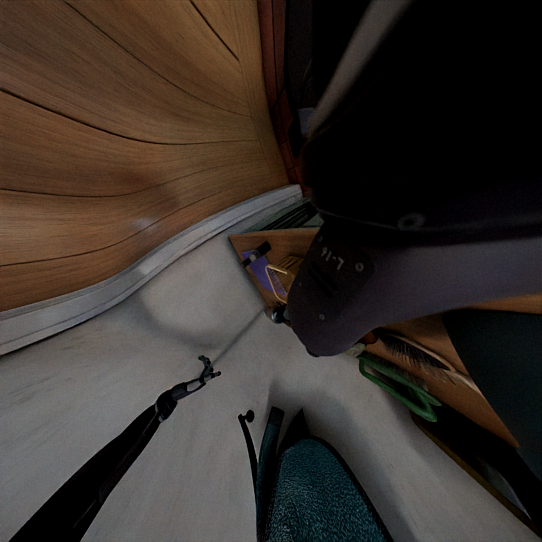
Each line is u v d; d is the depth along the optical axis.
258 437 0.330
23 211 0.240
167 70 0.317
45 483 0.334
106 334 0.299
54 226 0.253
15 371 0.252
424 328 0.156
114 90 0.274
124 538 0.339
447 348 0.155
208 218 0.496
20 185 0.237
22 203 0.239
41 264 0.256
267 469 0.255
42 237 0.250
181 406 0.476
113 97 0.273
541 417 0.082
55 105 0.245
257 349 0.637
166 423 0.448
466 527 0.229
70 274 0.273
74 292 0.267
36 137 0.239
